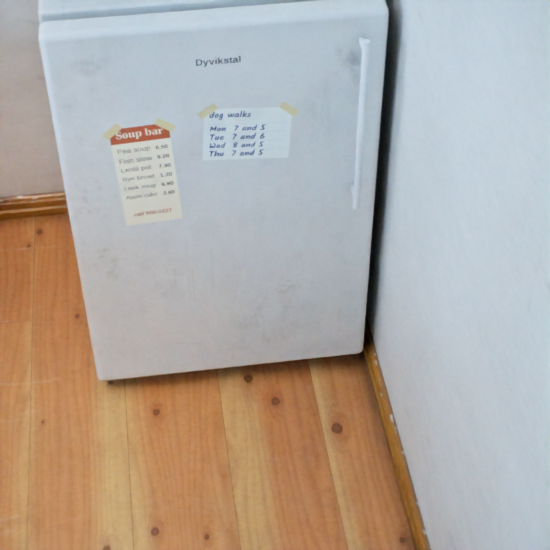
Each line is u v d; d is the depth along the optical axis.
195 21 1.722
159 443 2.191
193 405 2.260
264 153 1.905
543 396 1.267
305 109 1.853
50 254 2.588
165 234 2.001
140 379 2.311
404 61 1.785
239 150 1.893
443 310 1.691
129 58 1.740
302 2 1.760
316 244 2.068
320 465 2.150
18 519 2.067
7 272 2.546
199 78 1.783
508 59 1.274
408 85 1.774
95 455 2.172
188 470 2.144
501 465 1.462
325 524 2.054
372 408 2.251
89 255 2.011
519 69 1.239
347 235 2.063
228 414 2.242
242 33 1.737
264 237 2.039
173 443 2.191
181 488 2.114
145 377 2.315
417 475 1.999
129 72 1.758
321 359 2.347
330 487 2.113
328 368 2.329
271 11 1.741
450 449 1.733
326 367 2.331
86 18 1.733
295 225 2.029
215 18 1.727
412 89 1.749
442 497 1.820
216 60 1.764
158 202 1.947
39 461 2.162
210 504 2.088
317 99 1.842
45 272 2.545
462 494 1.685
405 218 1.890
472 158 1.457
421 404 1.908
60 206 2.677
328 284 2.145
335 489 2.110
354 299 2.184
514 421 1.387
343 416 2.236
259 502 2.090
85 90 1.770
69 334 2.405
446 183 1.600
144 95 1.791
